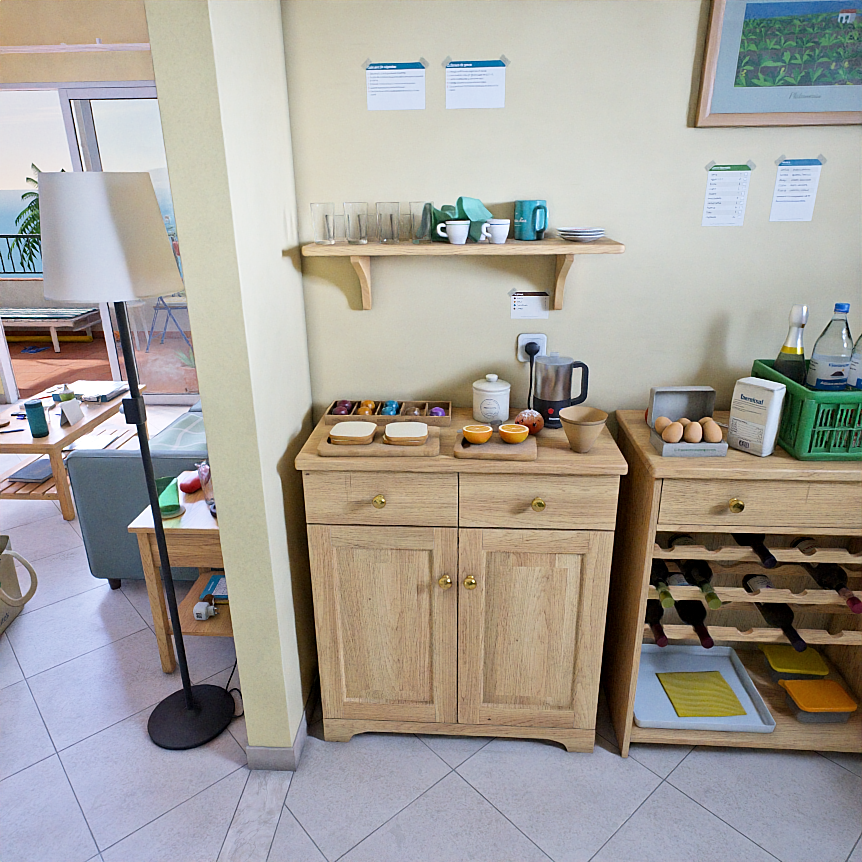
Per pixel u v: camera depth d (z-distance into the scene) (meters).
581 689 1.782
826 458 1.528
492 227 1.584
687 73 1.601
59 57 4.096
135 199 1.418
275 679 1.711
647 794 1.733
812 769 1.802
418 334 1.872
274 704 1.741
